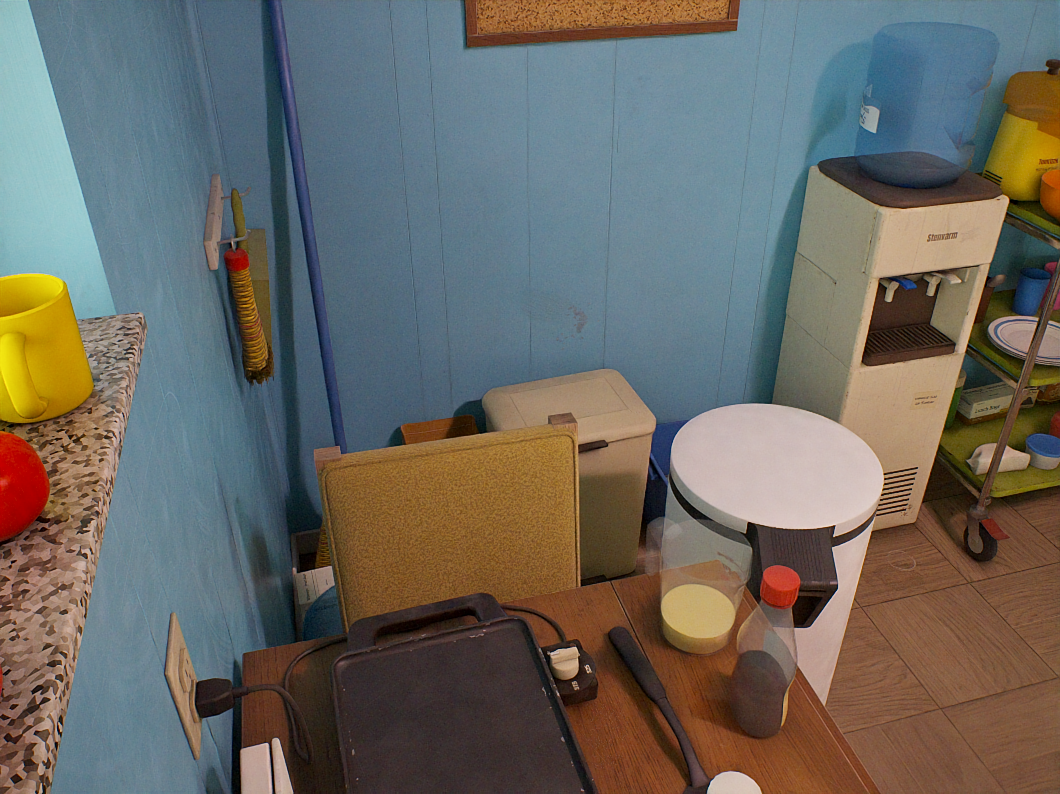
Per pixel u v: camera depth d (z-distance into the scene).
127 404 0.627
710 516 1.384
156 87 1.122
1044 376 2.039
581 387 2.063
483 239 1.971
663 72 1.875
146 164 0.971
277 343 1.975
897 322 2.108
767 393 2.422
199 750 0.769
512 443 1.208
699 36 1.854
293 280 1.908
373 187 1.847
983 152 2.189
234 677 1.047
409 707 0.926
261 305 1.613
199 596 0.907
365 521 1.192
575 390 2.053
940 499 2.449
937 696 1.888
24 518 0.482
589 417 1.958
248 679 1.018
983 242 1.902
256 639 1.297
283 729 0.960
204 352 1.209
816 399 2.164
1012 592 2.144
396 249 1.931
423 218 1.910
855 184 1.892
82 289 0.712
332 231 1.873
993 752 1.770
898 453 2.182
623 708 0.979
